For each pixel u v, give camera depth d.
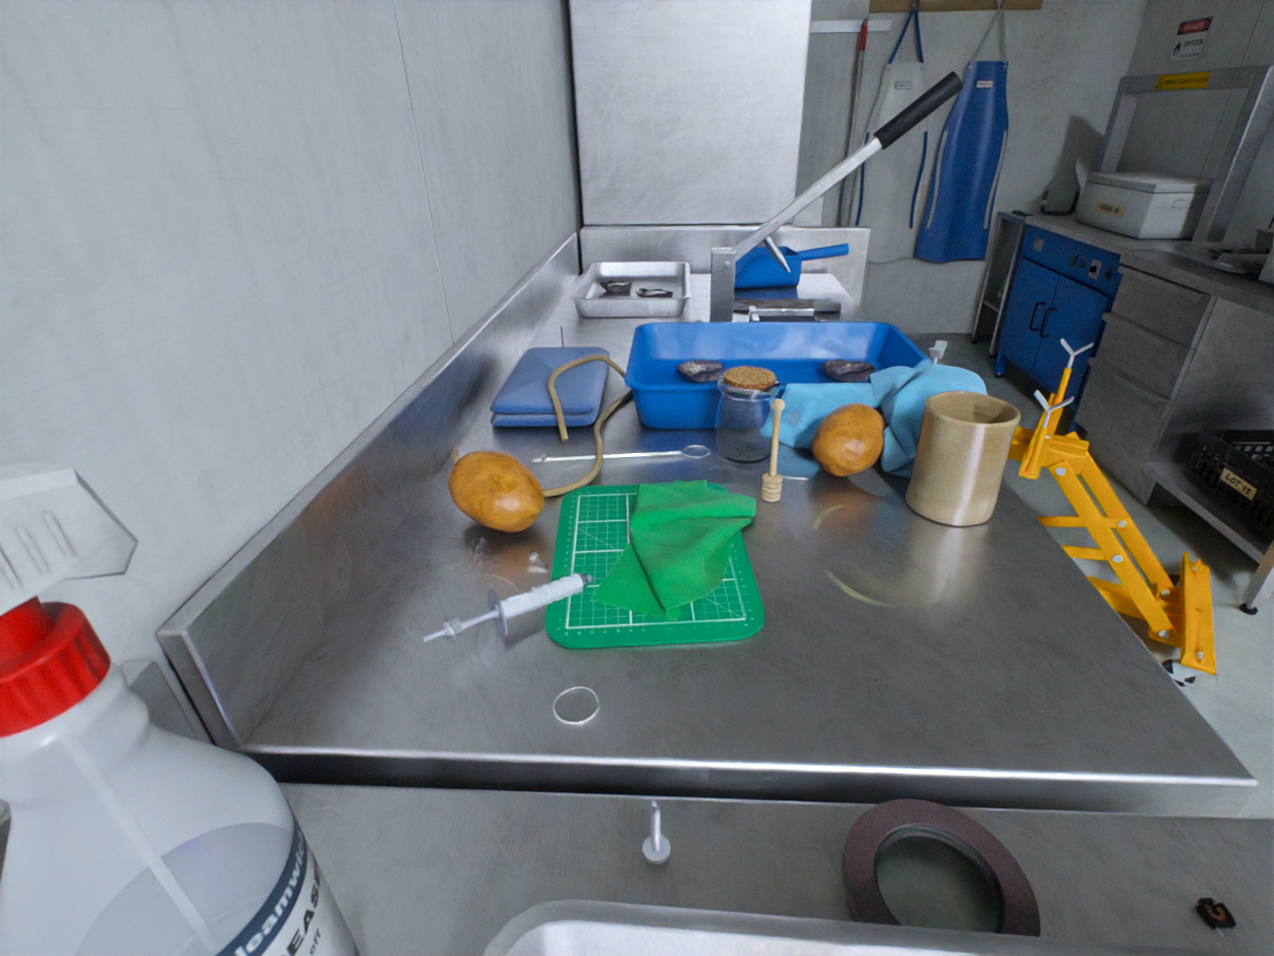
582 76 1.503
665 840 0.351
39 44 0.301
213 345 0.413
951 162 3.453
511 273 1.090
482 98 0.930
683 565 0.544
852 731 0.421
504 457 0.626
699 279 1.562
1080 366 2.650
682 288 1.447
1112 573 1.989
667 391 0.787
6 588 0.164
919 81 3.306
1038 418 2.985
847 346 1.015
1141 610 1.675
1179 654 1.692
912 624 0.508
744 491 0.689
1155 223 2.469
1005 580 0.554
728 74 1.487
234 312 0.431
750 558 0.585
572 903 0.271
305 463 0.513
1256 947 0.310
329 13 0.539
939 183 3.517
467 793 0.386
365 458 0.568
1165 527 2.201
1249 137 2.163
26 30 0.295
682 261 1.640
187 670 0.381
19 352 0.294
